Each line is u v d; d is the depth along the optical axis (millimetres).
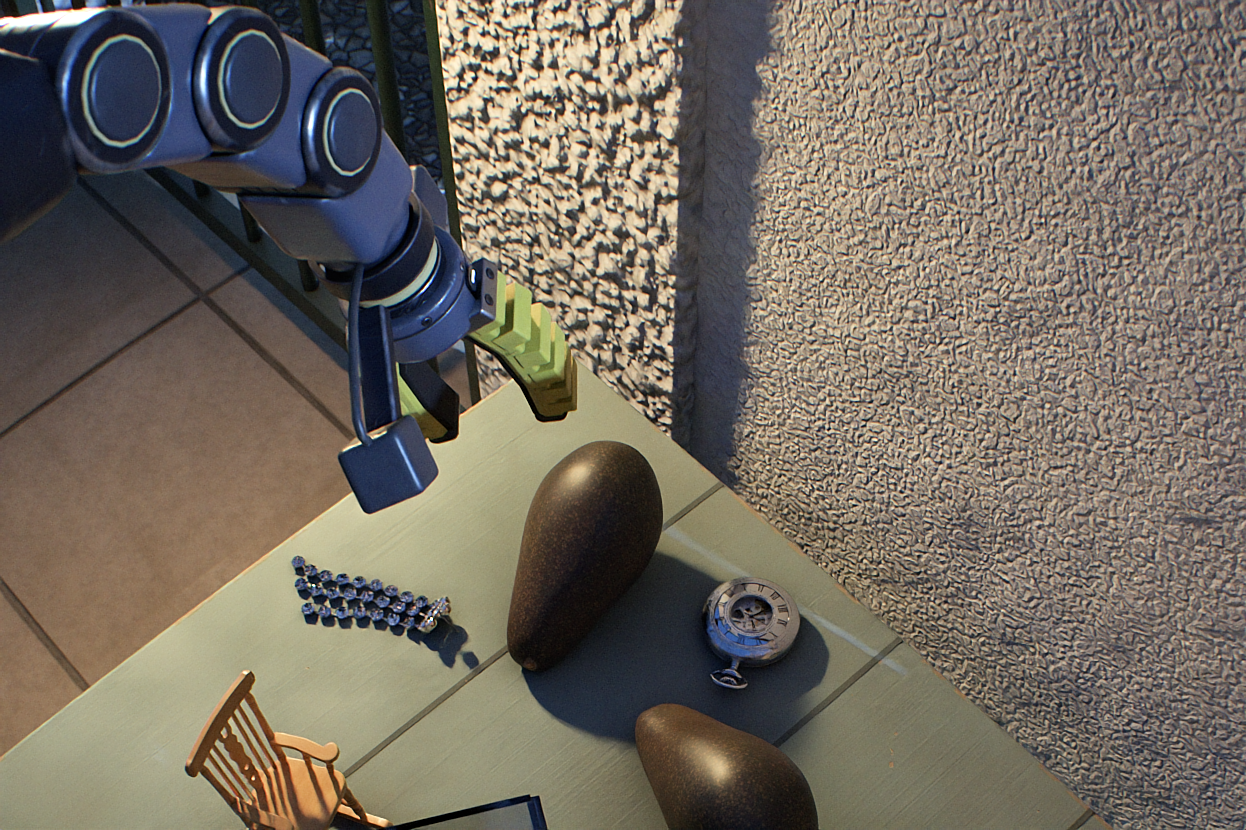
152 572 1440
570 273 945
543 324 628
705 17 703
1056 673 853
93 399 1523
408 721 783
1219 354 611
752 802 691
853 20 638
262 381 1533
